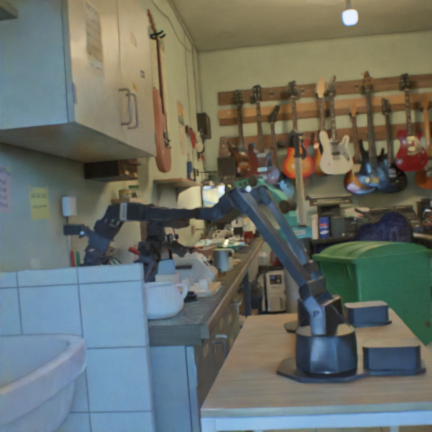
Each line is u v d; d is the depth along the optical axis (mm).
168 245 1736
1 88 1429
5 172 1677
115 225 1472
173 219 1742
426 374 1100
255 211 1248
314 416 979
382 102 5989
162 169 3391
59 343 1187
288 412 984
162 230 1756
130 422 1329
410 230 4542
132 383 1327
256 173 5854
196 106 5938
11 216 1699
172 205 4273
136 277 1321
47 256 1943
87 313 1336
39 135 1575
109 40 1754
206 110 6315
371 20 5602
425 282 3131
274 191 4693
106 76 1698
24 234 1779
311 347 1152
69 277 1340
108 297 1330
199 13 5098
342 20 5553
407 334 1450
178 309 1450
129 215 1369
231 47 6238
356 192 6008
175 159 4533
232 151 6178
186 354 1366
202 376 1454
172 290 1449
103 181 2584
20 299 1356
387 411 959
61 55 1409
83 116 1469
